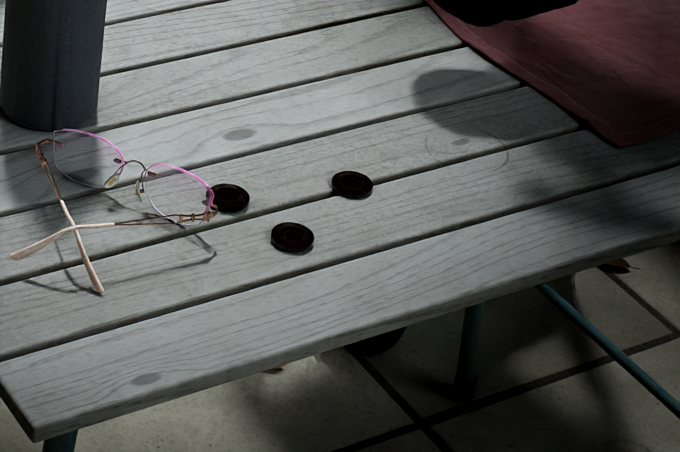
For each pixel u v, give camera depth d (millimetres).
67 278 1260
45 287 1249
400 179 1398
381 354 2357
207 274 1278
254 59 1525
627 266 2555
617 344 2419
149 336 1217
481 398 2305
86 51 1381
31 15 1360
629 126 1489
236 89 1483
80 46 1375
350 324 1247
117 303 1242
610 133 1477
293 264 1297
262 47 1542
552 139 1465
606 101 1520
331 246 1319
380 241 1329
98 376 1179
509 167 1426
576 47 1588
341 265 1301
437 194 1386
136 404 1170
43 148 1388
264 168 1393
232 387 2275
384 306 1267
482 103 1501
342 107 1476
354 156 1418
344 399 2277
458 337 2400
